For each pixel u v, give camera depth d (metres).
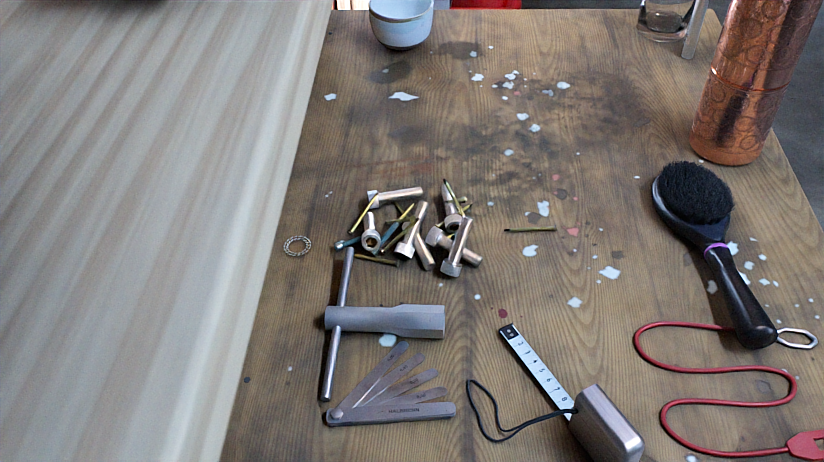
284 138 0.140
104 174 0.122
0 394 0.092
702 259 0.663
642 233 0.688
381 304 0.634
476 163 0.766
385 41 0.903
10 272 0.107
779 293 0.632
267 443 0.544
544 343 0.602
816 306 0.621
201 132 0.130
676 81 0.862
